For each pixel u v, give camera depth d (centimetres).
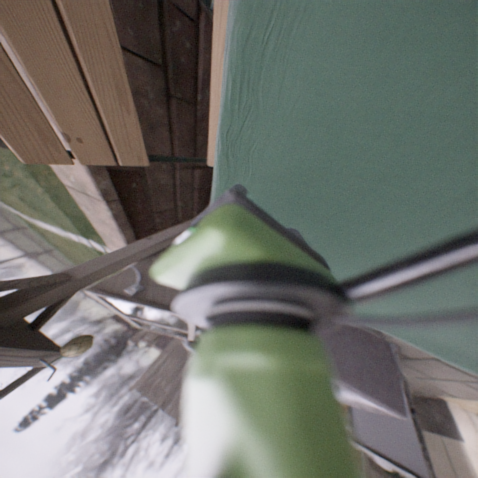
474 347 27.5
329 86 14.9
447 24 10.8
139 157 39.3
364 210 20.6
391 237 21.4
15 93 23.0
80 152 31.6
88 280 43.1
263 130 19.5
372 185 18.5
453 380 141.7
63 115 27.2
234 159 22.8
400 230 20.4
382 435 98.6
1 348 26.2
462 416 160.5
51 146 28.5
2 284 30.4
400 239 21.1
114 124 32.3
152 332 225.4
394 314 30.3
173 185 82.8
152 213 83.1
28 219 550.9
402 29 11.6
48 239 659.3
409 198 17.9
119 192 62.0
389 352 95.3
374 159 16.9
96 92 28.0
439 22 10.9
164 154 66.7
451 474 139.2
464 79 11.9
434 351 31.1
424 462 86.9
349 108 15.3
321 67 14.3
